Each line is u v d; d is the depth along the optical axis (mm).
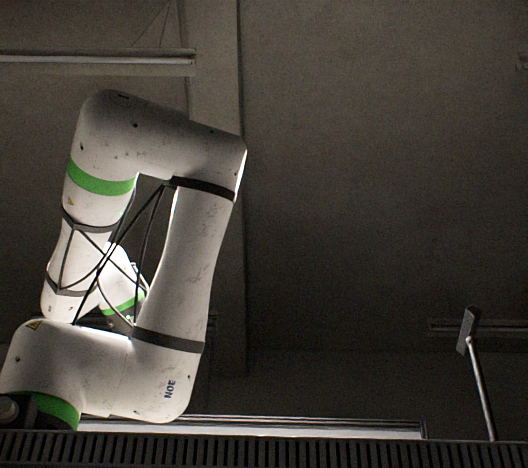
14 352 1020
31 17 3542
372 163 4271
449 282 5176
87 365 1026
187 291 1088
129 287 1444
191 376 1099
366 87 3836
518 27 3534
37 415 934
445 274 5103
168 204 4586
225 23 3221
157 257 5014
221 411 5511
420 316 5523
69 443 791
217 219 1114
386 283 5200
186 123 1095
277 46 3646
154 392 1058
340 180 4387
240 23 3546
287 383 5693
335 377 5734
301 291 5297
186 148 1096
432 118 3993
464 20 3509
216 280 4731
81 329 1071
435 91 3848
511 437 5360
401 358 5867
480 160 4235
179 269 1093
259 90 3865
